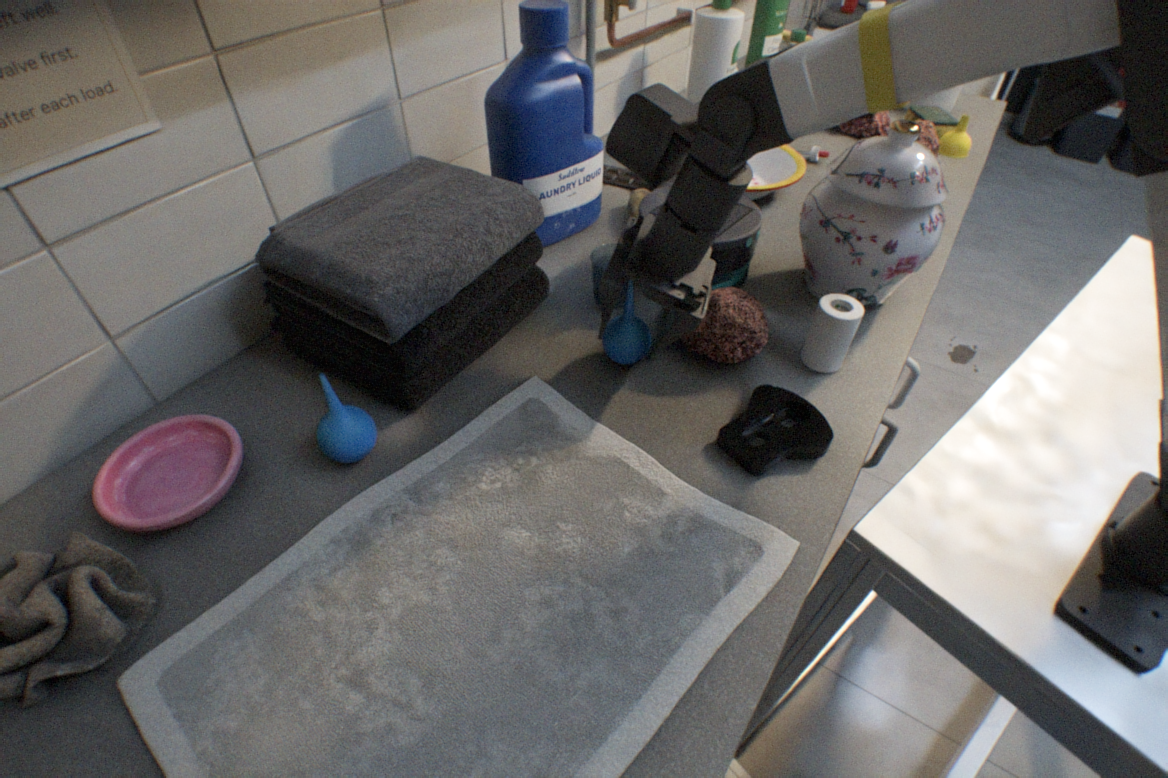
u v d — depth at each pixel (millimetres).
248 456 538
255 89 550
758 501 501
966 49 312
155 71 475
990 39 302
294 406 585
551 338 659
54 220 458
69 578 416
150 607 425
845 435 554
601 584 442
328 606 429
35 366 488
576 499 497
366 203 584
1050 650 392
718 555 460
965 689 1203
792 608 432
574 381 609
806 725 1162
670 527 478
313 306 547
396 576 447
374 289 484
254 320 656
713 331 595
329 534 473
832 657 1260
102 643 394
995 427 543
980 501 483
